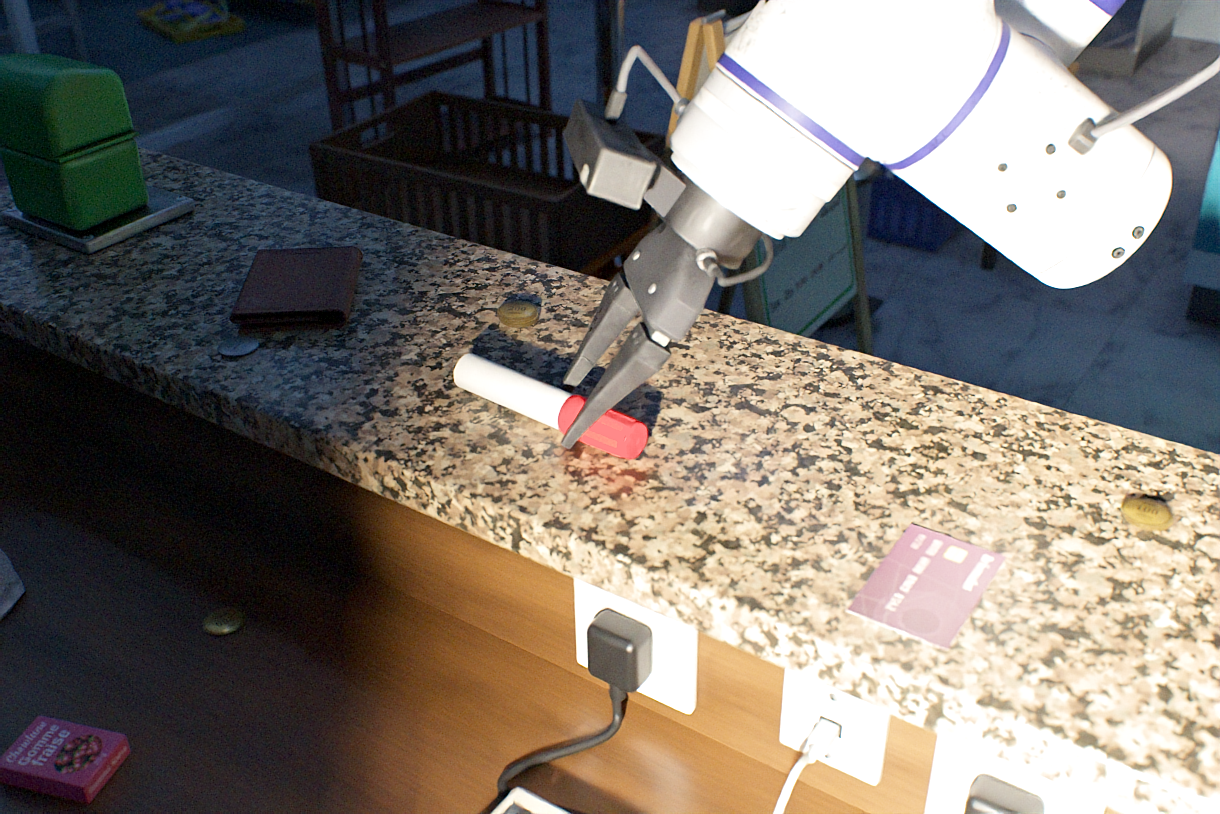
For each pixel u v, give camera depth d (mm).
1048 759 566
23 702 795
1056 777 568
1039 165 676
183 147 3955
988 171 680
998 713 573
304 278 931
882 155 697
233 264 993
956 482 726
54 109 964
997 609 632
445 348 871
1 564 882
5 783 738
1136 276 3075
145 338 890
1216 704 575
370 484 772
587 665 744
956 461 744
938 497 714
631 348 705
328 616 860
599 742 754
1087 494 714
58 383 1031
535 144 3930
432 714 780
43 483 1000
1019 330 2850
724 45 1996
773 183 674
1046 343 2797
